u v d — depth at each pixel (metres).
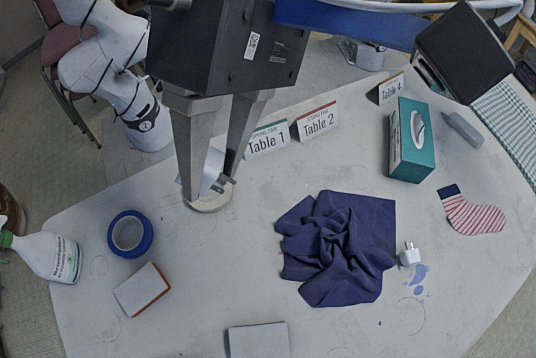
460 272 0.476
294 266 0.510
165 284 0.477
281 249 0.530
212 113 0.170
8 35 2.035
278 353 0.412
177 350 0.441
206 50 0.120
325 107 0.617
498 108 0.680
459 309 0.439
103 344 0.440
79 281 0.504
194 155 0.179
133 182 0.616
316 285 0.474
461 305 0.442
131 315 0.448
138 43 0.502
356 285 0.478
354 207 0.561
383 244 0.519
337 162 0.617
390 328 0.441
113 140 0.815
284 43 0.169
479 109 0.674
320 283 0.470
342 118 0.677
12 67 2.348
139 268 0.519
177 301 0.487
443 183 0.577
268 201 0.579
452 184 0.572
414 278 0.482
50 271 0.417
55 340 1.025
